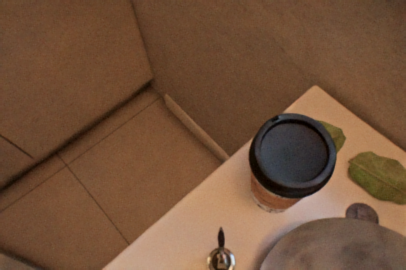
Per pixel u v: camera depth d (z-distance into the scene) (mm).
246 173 509
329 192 494
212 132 1215
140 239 475
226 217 483
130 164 1324
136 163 1325
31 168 1323
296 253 433
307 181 344
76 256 1196
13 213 1263
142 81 1299
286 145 365
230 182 504
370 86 500
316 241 433
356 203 485
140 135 1372
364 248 433
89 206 1263
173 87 1231
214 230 477
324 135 362
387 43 436
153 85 1434
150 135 1371
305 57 563
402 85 460
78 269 1180
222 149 1254
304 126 373
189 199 495
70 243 1214
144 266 461
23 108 1012
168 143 1355
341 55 503
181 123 1389
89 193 1282
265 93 737
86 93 1138
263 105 780
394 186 492
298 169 354
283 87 668
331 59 522
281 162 357
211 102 1027
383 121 526
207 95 1015
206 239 472
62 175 1314
